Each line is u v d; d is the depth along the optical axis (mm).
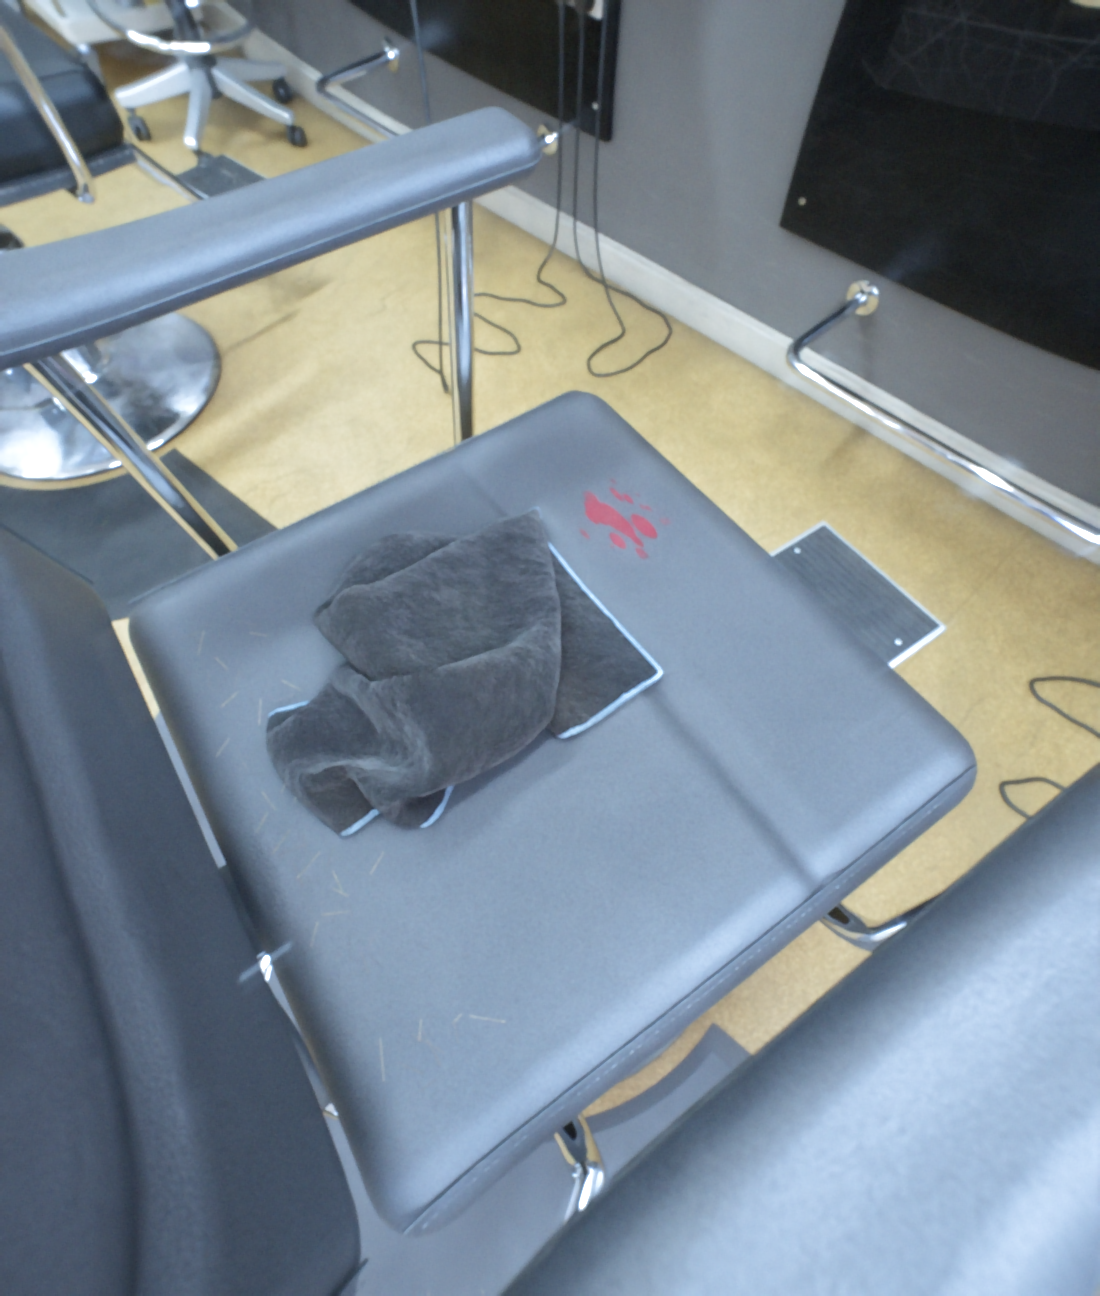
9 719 334
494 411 1539
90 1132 238
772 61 1215
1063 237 1058
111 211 1983
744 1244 187
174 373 1584
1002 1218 193
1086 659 1194
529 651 475
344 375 1611
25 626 390
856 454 1448
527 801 473
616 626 535
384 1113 386
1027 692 1165
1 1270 211
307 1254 297
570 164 1662
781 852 453
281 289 1787
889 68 821
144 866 347
